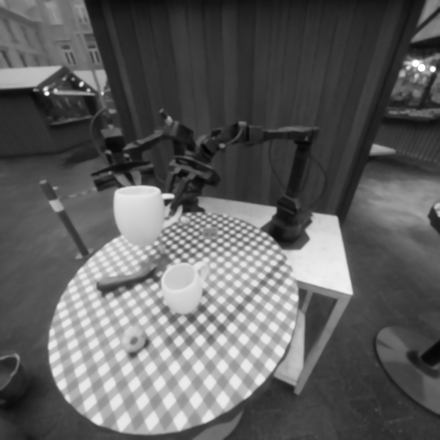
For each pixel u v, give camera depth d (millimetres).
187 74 1426
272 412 1053
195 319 470
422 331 1359
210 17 1275
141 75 1404
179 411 333
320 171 1953
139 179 465
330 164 1921
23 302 1721
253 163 1841
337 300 626
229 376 371
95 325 469
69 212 3115
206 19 1279
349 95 1603
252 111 1600
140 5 1216
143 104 1501
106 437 1003
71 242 2436
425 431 967
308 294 1259
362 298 1595
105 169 470
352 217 2601
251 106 1580
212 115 1588
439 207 841
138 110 1520
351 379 1154
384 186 3361
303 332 1270
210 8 1253
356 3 1307
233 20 1294
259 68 1448
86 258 2169
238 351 407
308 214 883
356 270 1842
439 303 1527
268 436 979
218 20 1287
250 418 1036
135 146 614
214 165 1816
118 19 1240
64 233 2612
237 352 405
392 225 2410
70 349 426
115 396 354
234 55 1393
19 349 1388
